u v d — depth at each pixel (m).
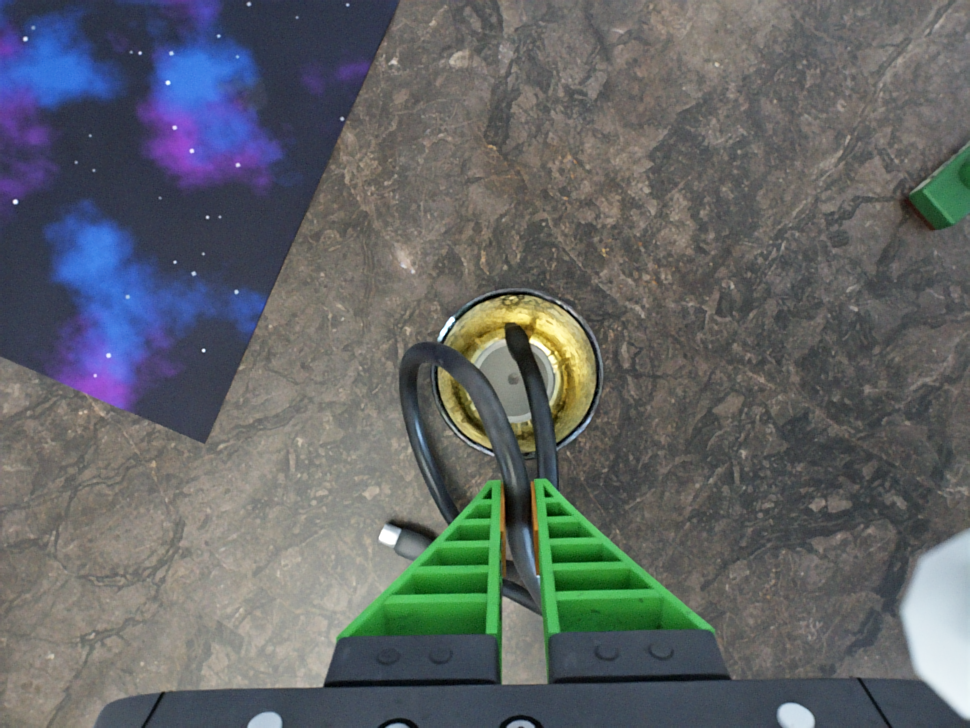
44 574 0.330
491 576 0.160
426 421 0.333
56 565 0.330
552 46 0.346
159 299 0.337
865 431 0.330
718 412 0.331
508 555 0.328
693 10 0.347
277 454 0.333
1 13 0.350
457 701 0.116
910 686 0.114
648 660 0.130
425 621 0.153
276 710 0.116
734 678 0.322
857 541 0.326
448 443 0.332
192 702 0.119
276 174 0.341
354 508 0.330
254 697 0.119
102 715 0.120
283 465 0.332
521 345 0.277
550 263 0.338
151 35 0.348
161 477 0.332
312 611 0.327
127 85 0.346
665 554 0.327
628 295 0.336
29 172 0.343
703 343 0.334
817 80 0.343
